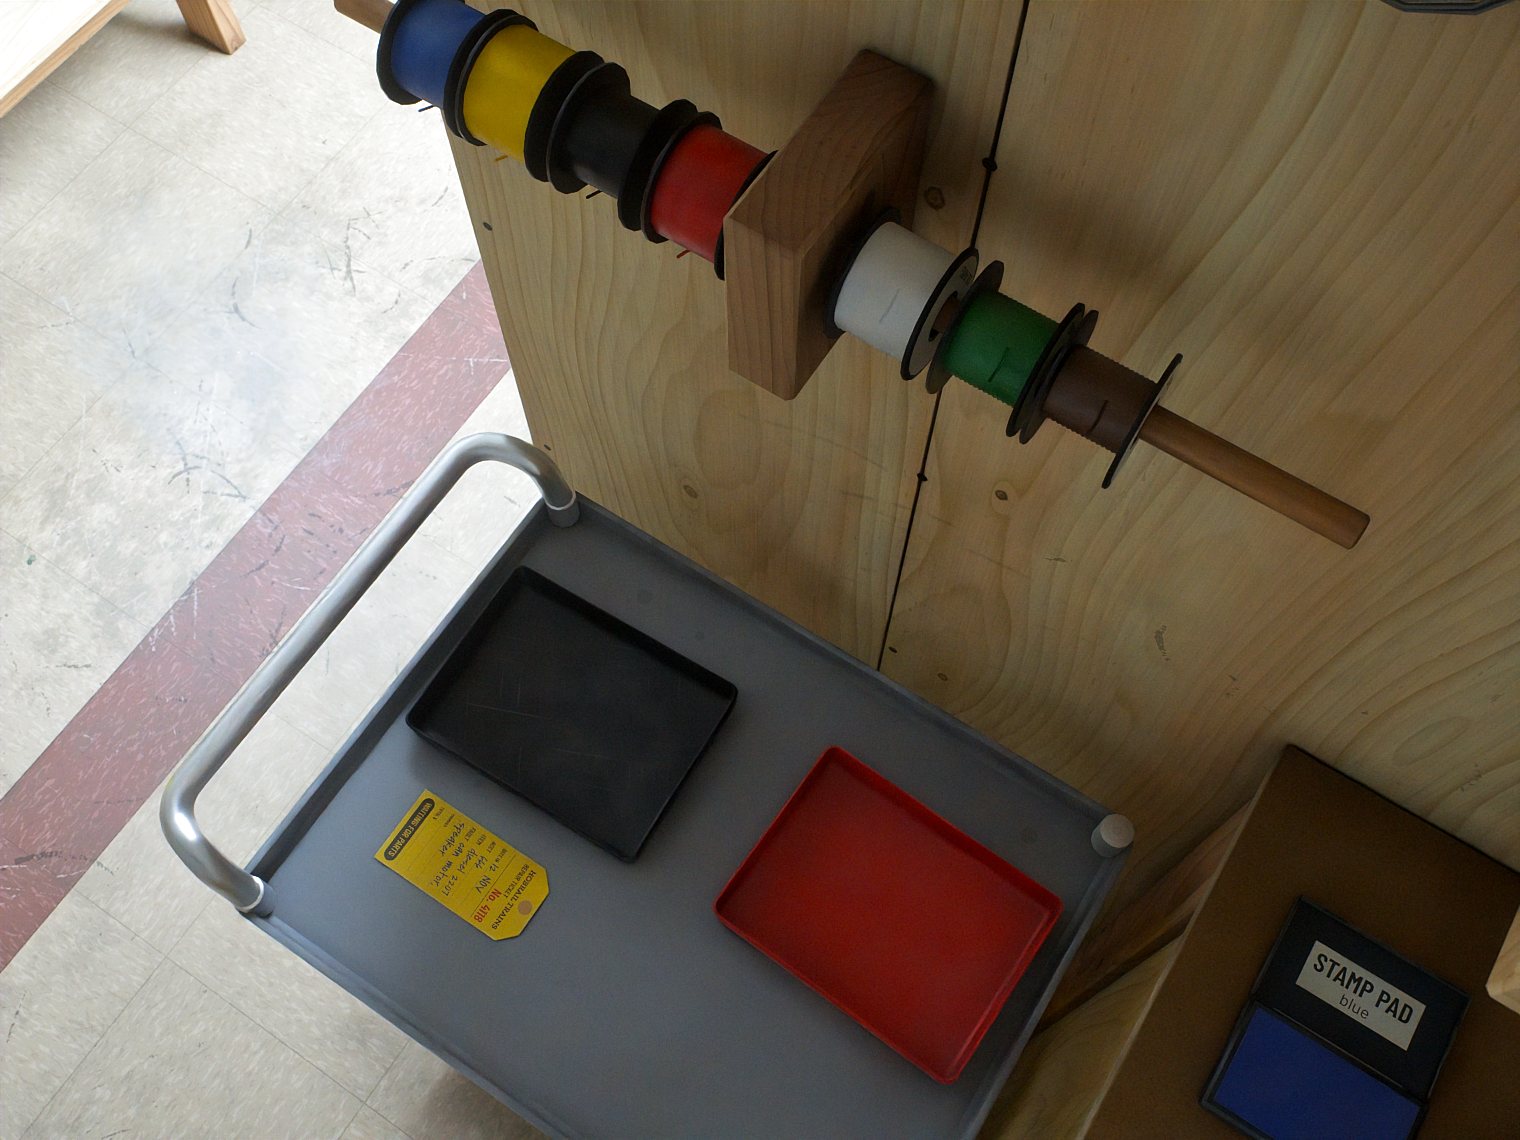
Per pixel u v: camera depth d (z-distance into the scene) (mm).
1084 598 937
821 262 622
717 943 1035
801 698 1111
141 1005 1737
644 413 1098
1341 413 659
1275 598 811
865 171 614
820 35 655
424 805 1073
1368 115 525
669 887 1051
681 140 644
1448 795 875
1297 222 584
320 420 2069
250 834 1823
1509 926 886
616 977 1025
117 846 1816
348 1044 1721
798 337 649
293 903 1044
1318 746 917
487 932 1035
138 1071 1706
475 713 1102
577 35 760
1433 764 856
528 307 1064
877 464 951
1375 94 516
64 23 2098
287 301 2152
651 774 1084
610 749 1091
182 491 2021
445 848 1060
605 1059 1002
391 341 2125
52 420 2066
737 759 1091
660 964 1029
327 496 2019
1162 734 1032
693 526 1227
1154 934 1097
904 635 1156
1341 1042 855
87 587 1960
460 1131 1682
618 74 675
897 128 623
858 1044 1007
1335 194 562
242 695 1017
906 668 1210
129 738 1873
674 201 644
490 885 1049
